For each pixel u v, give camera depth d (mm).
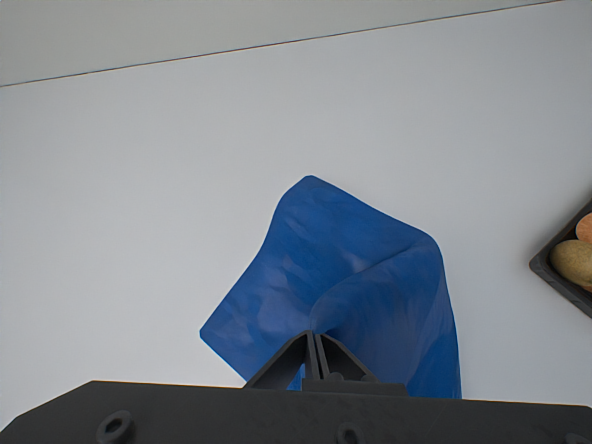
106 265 382
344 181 373
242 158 408
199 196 397
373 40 446
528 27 412
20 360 355
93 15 416
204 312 342
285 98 433
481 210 335
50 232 413
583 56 383
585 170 333
